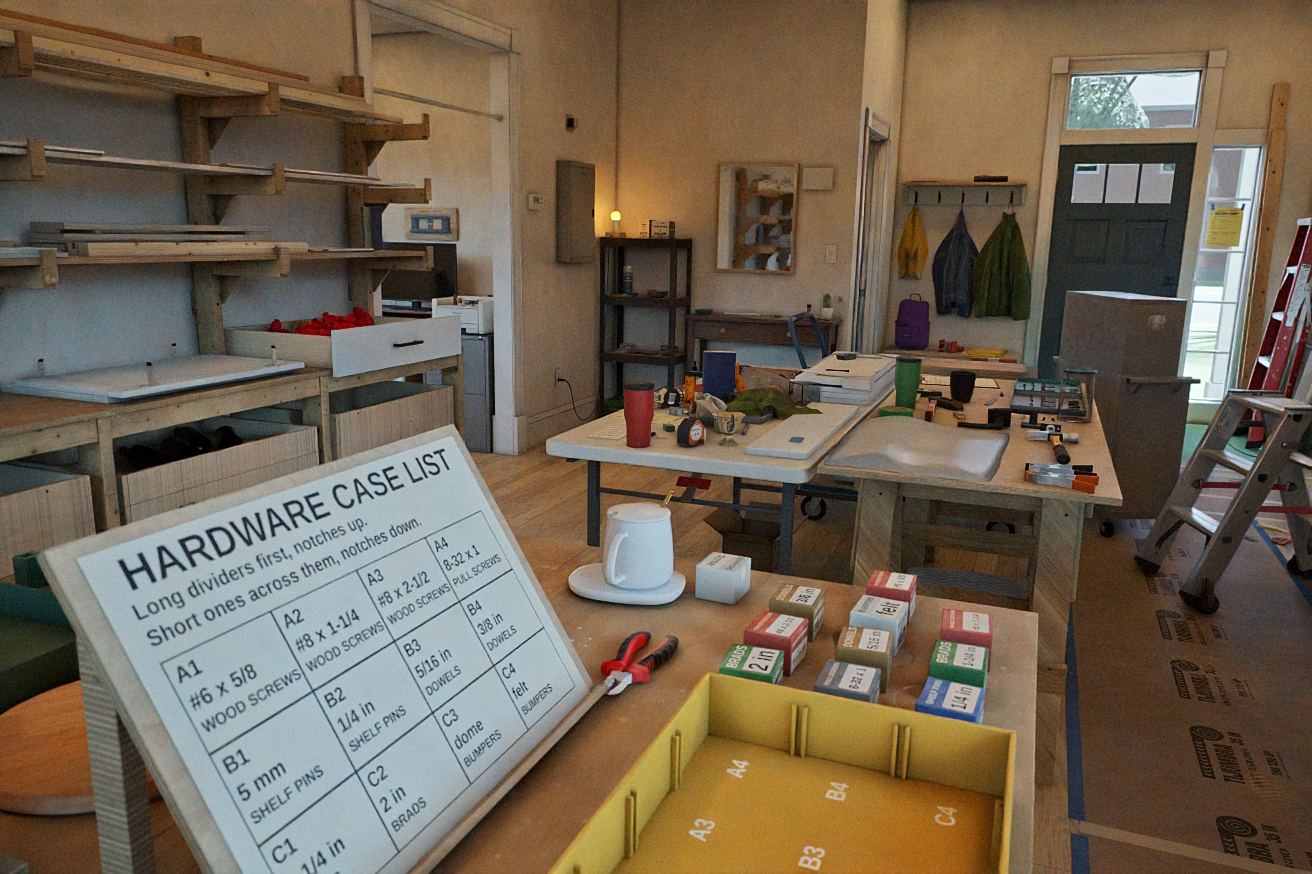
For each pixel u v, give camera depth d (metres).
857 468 2.371
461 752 0.804
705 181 6.574
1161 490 4.432
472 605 0.899
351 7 4.139
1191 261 7.079
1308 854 2.163
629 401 2.599
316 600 0.751
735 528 3.982
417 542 0.876
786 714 0.894
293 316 3.992
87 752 0.851
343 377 3.469
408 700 0.782
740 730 0.915
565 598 1.277
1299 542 3.905
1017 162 7.397
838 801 0.823
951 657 1.014
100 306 3.170
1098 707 2.821
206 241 3.424
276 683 0.688
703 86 6.457
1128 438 4.369
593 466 2.825
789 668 1.060
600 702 0.998
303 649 0.720
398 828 0.718
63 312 3.053
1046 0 7.123
